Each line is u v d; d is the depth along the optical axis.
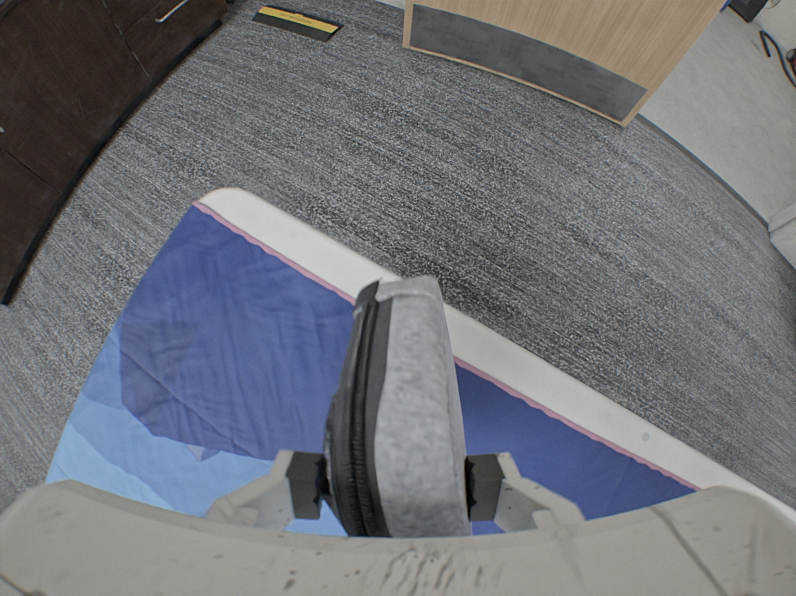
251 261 0.278
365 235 1.073
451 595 0.055
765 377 1.008
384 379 0.110
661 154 1.218
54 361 0.927
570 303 1.048
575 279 1.068
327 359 0.263
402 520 0.091
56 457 0.225
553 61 1.087
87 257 1.021
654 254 1.104
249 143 1.140
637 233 1.120
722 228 1.155
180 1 0.993
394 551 0.067
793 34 1.578
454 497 0.090
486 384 0.263
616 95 1.101
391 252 1.063
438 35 1.153
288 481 0.104
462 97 1.219
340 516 0.098
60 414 0.885
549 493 0.094
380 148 1.149
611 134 1.221
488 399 0.260
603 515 0.238
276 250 0.282
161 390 0.250
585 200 1.138
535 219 1.110
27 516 0.051
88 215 1.059
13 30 0.495
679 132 1.262
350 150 1.143
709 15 0.639
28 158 0.793
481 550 0.066
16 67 0.579
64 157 0.939
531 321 1.030
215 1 1.136
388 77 1.229
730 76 1.449
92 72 0.860
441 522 0.091
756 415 0.970
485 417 0.257
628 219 1.131
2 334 0.929
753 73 1.514
